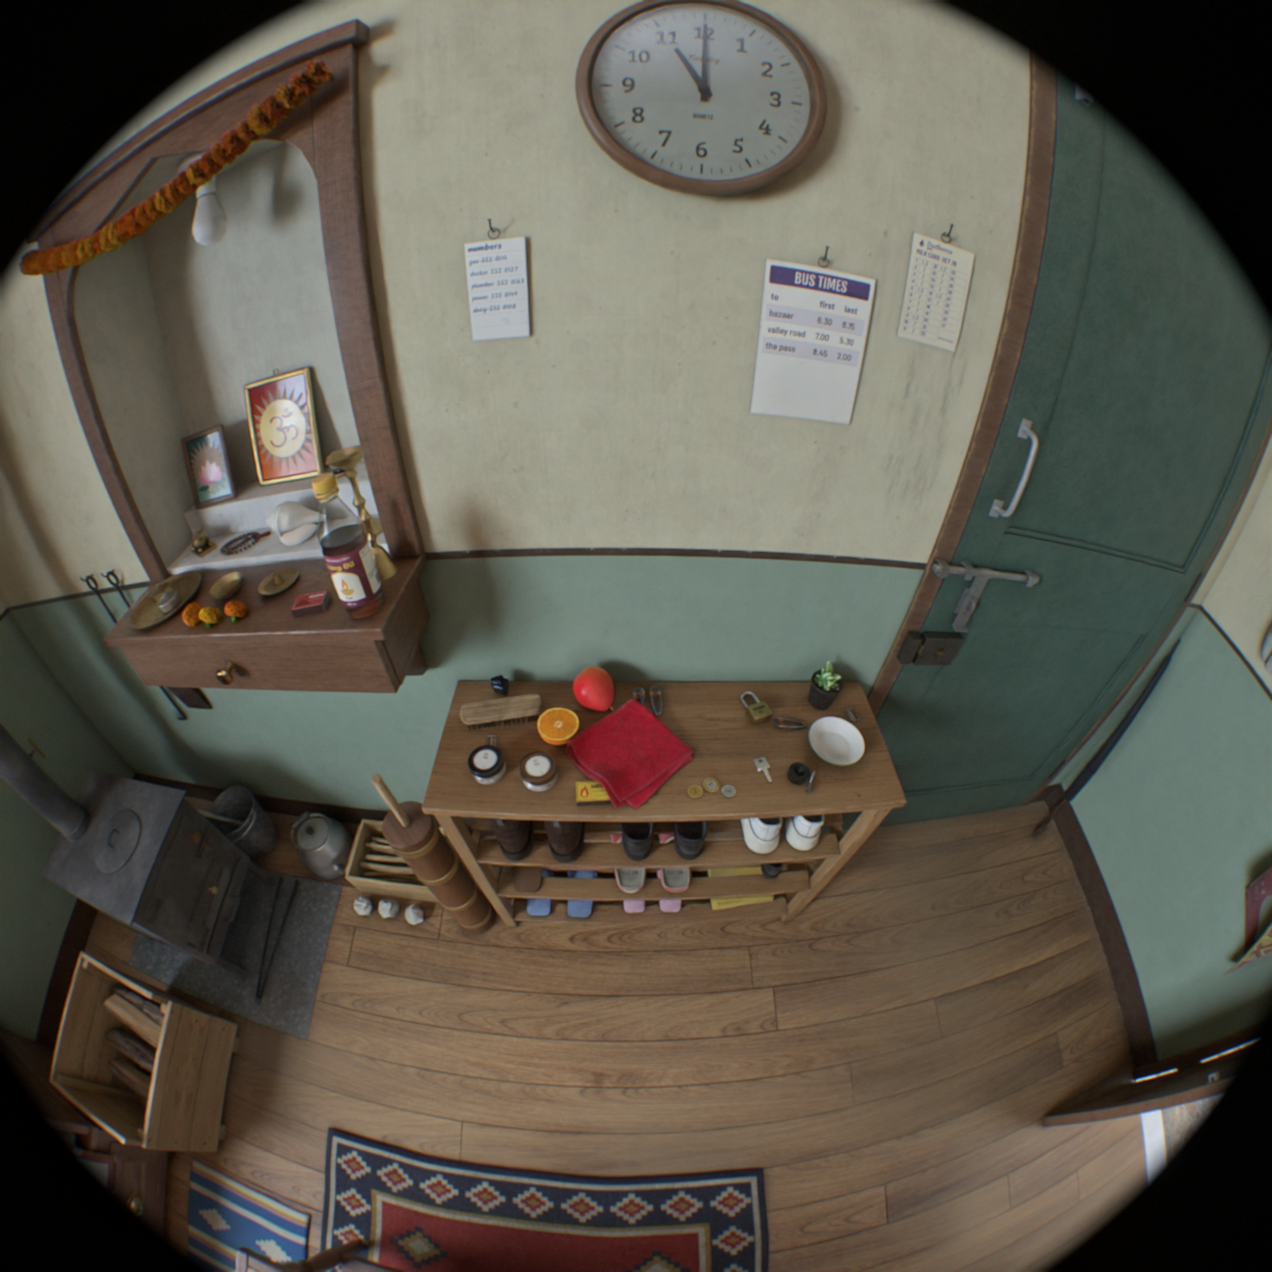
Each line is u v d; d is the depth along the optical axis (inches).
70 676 37.75
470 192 15.36
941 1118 30.47
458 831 32.36
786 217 16.27
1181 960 25.92
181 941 31.75
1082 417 20.92
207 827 39.24
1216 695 28.27
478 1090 35.79
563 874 53.82
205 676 26.97
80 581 28.42
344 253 16.00
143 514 25.60
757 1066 37.93
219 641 24.17
